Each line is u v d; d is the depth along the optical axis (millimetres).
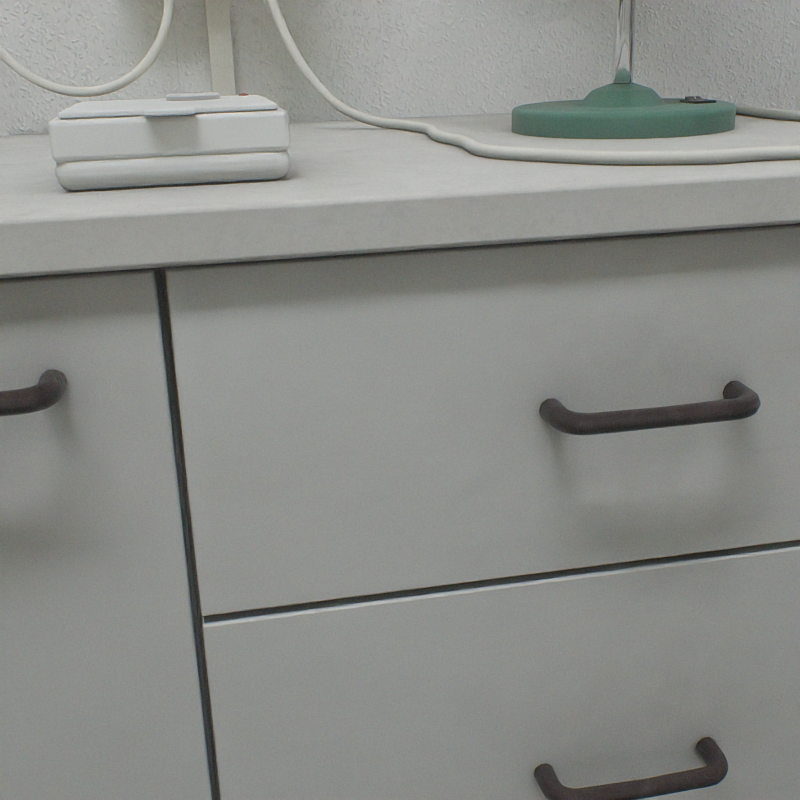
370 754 546
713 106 667
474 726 554
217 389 467
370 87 868
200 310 454
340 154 610
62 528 473
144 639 499
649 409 485
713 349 511
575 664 554
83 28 811
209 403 468
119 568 485
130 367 456
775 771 607
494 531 519
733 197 478
